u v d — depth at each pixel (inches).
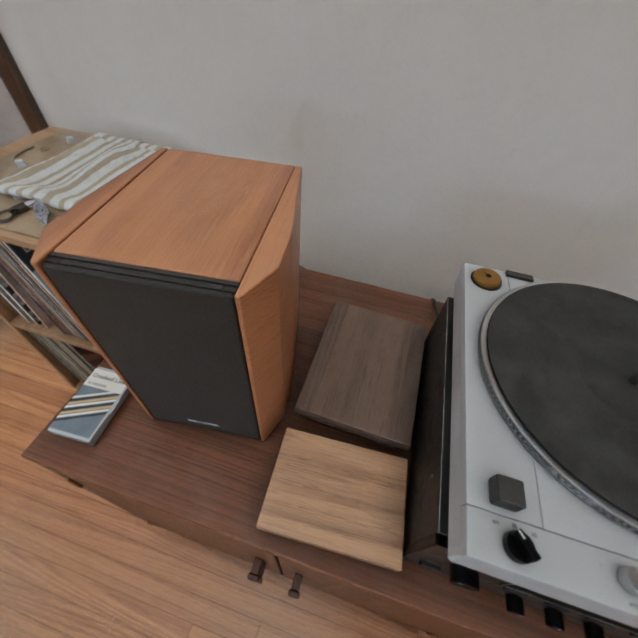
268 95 27.78
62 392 46.56
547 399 12.63
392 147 27.87
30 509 37.20
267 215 13.16
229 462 18.63
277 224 12.73
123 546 35.50
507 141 25.18
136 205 13.08
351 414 18.56
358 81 25.20
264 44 25.25
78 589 33.01
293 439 18.14
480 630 14.63
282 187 14.70
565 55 20.96
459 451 12.30
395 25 22.29
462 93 23.88
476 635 16.16
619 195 25.59
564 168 25.36
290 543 16.31
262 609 32.84
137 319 12.00
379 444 19.80
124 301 11.30
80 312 12.31
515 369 13.48
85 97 32.85
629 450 11.50
